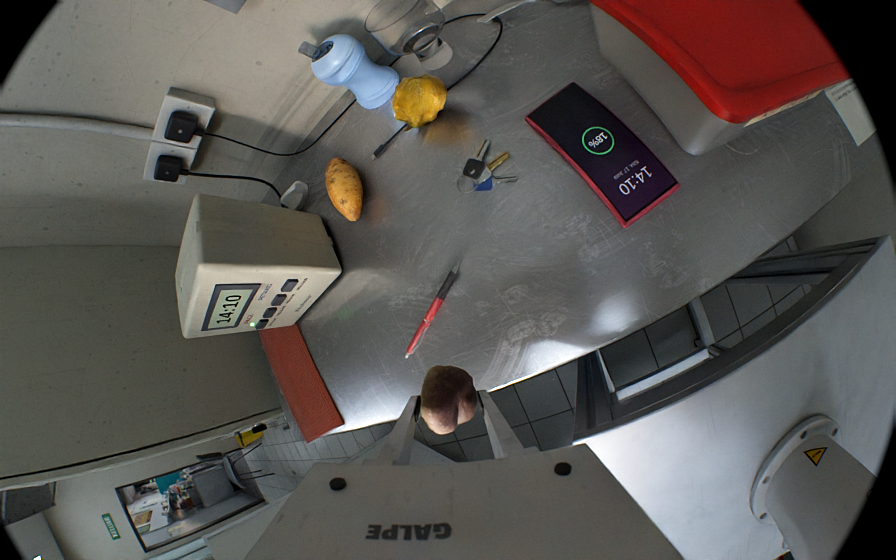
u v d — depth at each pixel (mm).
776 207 111
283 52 261
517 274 263
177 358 417
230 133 344
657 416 165
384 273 351
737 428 121
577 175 223
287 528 56
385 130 339
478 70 261
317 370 441
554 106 214
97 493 1178
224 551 470
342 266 393
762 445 102
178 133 244
